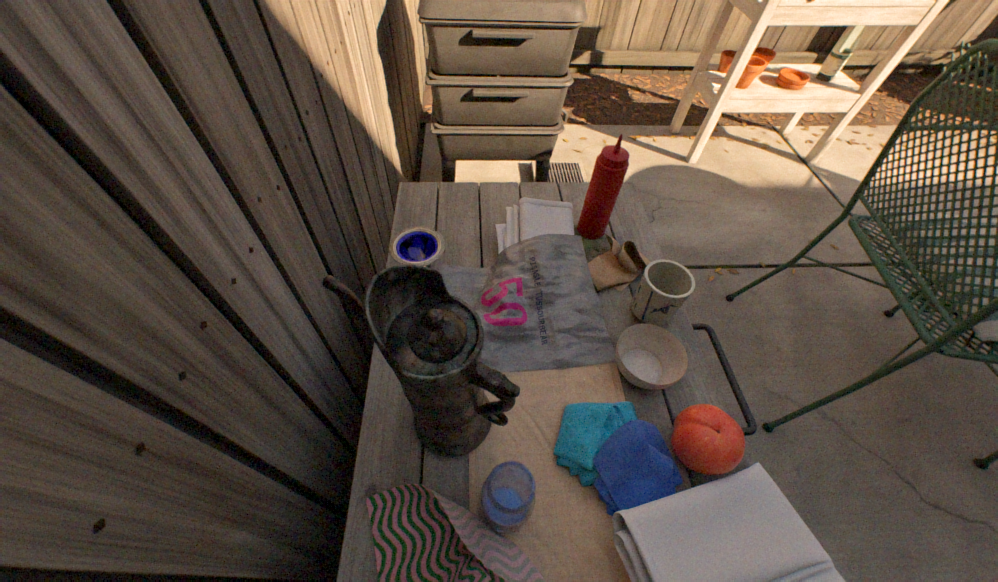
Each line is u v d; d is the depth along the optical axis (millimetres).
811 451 1093
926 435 1136
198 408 367
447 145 1273
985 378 1255
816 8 1420
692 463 486
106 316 279
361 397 905
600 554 459
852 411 1169
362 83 948
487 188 859
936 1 1428
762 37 2369
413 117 1817
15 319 230
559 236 684
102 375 288
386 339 376
